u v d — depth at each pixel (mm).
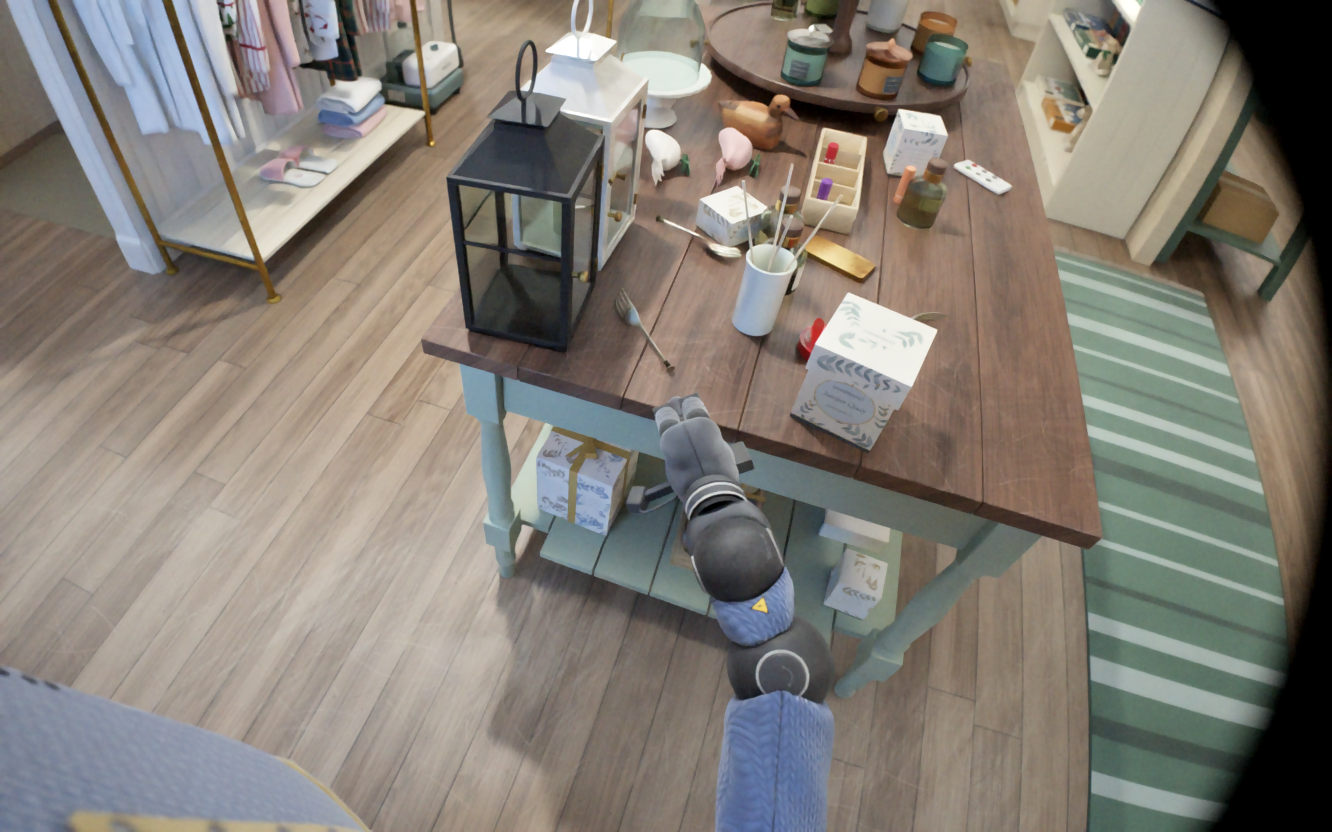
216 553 1596
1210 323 2148
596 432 1040
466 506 1683
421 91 2661
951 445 823
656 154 1210
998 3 4326
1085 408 1885
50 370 1995
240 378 1967
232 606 1509
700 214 1098
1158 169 2222
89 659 1417
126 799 218
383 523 1652
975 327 964
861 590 1214
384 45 2866
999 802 1225
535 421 1860
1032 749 1287
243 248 2128
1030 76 3127
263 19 1826
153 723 339
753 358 921
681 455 659
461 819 1234
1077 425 843
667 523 1421
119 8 1604
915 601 1057
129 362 2014
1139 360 2019
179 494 1704
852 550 1268
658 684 1400
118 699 1362
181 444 1809
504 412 1098
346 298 2197
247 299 2197
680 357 922
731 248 1031
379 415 1875
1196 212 2185
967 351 932
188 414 1878
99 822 182
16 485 1716
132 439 1820
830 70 1400
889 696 1374
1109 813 1186
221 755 359
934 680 1392
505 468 1219
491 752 1314
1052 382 893
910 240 1102
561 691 1392
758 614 550
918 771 1273
